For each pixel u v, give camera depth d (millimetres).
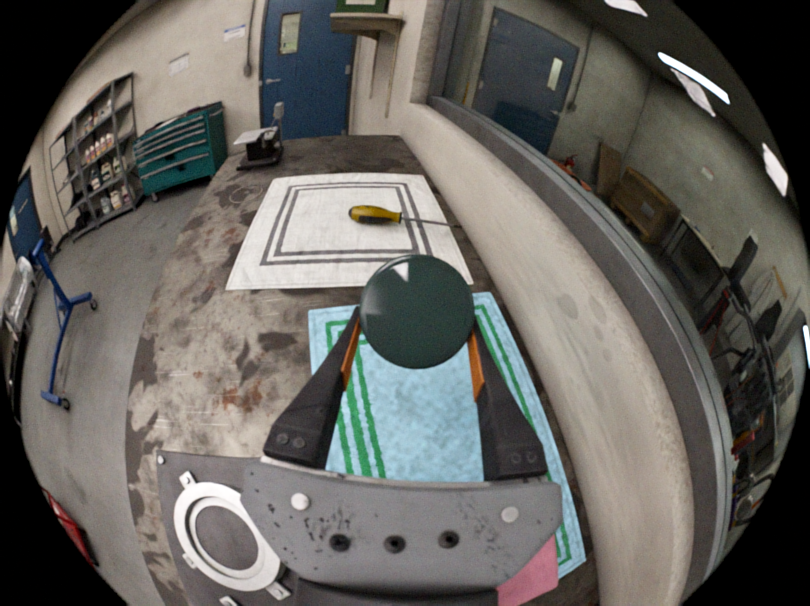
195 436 251
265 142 640
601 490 230
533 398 347
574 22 1425
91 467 484
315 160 718
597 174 3688
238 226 499
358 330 153
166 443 230
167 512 162
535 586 162
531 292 388
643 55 1328
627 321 260
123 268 1447
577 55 1903
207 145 1852
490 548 54
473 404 335
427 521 62
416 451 291
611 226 312
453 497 69
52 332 786
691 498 107
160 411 253
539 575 174
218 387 300
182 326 342
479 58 2107
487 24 1702
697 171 1866
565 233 351
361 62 1829
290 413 96
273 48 1580
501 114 2761
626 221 3107
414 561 51
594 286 287
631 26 755
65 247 1451
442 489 72
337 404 115
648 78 1838
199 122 1620
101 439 659
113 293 1282
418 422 313
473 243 545
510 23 1658
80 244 1535
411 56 686
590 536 214
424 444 297
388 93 1000
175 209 1981
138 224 1813
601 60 1872
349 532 58
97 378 870
